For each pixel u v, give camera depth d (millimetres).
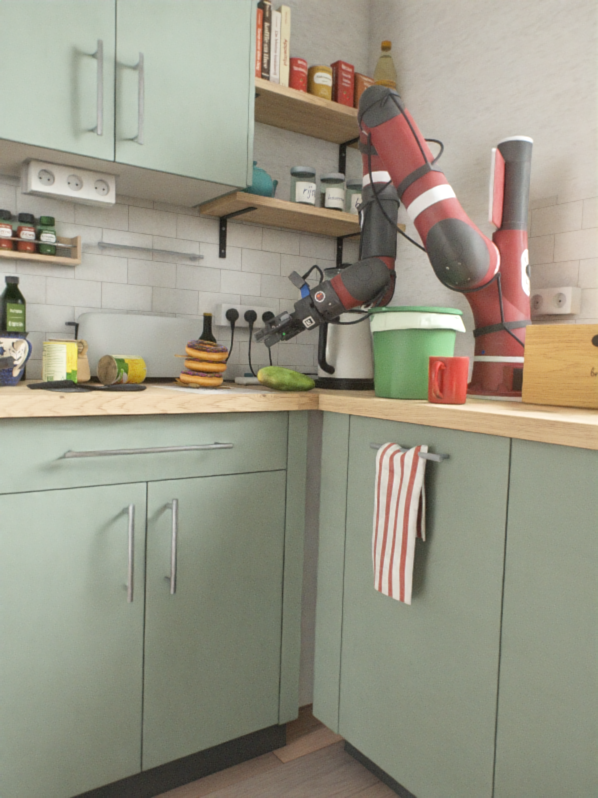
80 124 1445
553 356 1337
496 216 1484
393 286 1595
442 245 1400
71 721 1300
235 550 1487
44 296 1750
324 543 1595
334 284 1477
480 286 1537
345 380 1747
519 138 1515
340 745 1689
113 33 1471
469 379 1956
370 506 1451
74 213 1779
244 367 2119
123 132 1500
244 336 2110
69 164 1564
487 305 1558
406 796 1483
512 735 1146
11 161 1557
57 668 1276
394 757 1397
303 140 2195
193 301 1999
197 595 1440
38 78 1389
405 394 1406
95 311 1831
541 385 1361
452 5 1998
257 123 2090
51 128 1411
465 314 1966
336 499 1553
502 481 1155
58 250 1762
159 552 1380
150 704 1395
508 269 1535
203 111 1608
